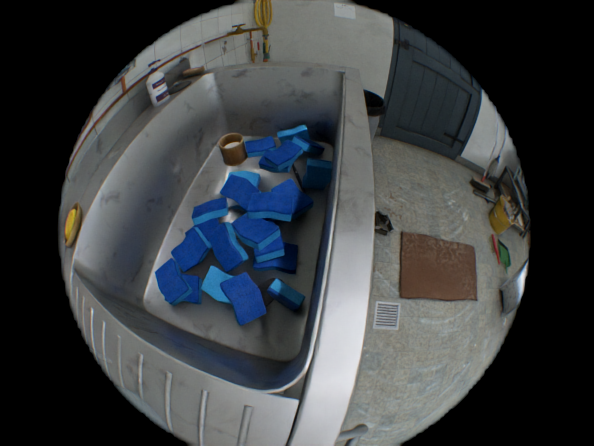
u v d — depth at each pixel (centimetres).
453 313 95.5
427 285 105.3
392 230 122.5
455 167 156.6
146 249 47.4
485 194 142.0
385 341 93.1
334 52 110.0
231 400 14.6
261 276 50.2
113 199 32.7
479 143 126.1
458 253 113.8
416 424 58.2
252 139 75.2
